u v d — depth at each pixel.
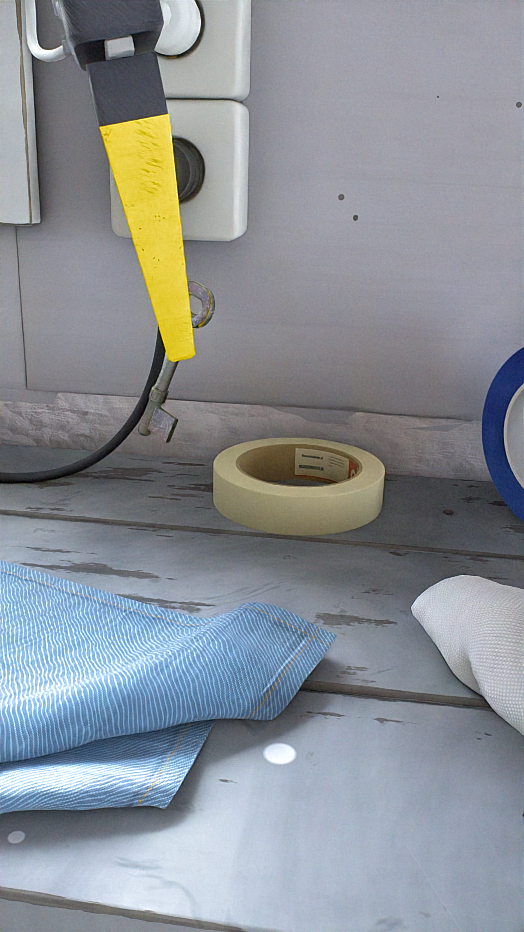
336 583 0.451
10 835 0.280
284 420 0.618
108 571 0.458
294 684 0.349
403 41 0.521
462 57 0.519
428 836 0.284
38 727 0.306
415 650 0.392
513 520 0.534
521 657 0.312
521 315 0.564
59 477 0.574
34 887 0.261
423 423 0.602
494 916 0.254
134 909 0.254
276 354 0.600
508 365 0.514
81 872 0.267
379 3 0.516
